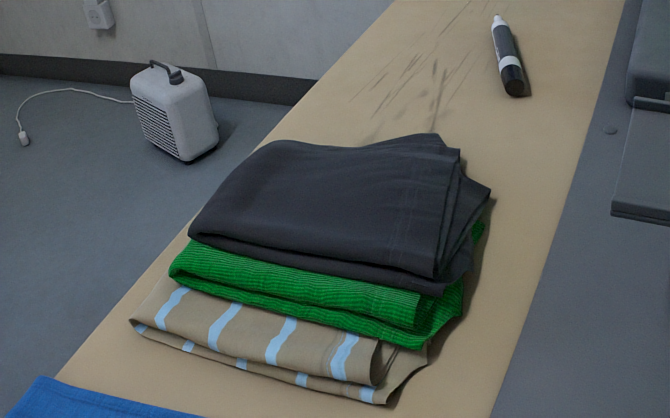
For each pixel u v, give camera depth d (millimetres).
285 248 367
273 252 369
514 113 496
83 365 357
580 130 471
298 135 505
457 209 394
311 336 344
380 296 340
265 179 421
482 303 361
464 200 404
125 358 358
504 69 517
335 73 573
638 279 355
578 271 365
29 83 2410
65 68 2333
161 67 1776
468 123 492
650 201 308
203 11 1926
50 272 1566
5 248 1658
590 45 566
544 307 349
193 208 1691
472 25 617
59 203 1781
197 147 1813
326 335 345
